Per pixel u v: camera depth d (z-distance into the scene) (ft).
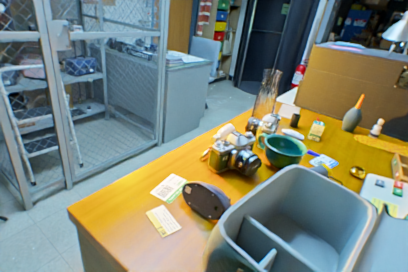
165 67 6.707
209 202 1.579
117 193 1.719
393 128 3.226
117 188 1.762
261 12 14.338
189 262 1.325
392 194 1.886
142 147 7.223
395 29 4.908
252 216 1.319
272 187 1.355
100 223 1.480
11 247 4.350
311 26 12.127
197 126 9.299
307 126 3.173
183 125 8.516
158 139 7.698
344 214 1.365
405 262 0.969
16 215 4.946
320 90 3.630
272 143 2.343
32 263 4.144
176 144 8.103
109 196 1.684
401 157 2.533
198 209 1.628
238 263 0.896
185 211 1.645
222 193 1.586
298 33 12.115
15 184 5.118
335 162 2.439
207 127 9.483
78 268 4.153
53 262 4.195
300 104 3.876
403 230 1.137
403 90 3.044
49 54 4.276
